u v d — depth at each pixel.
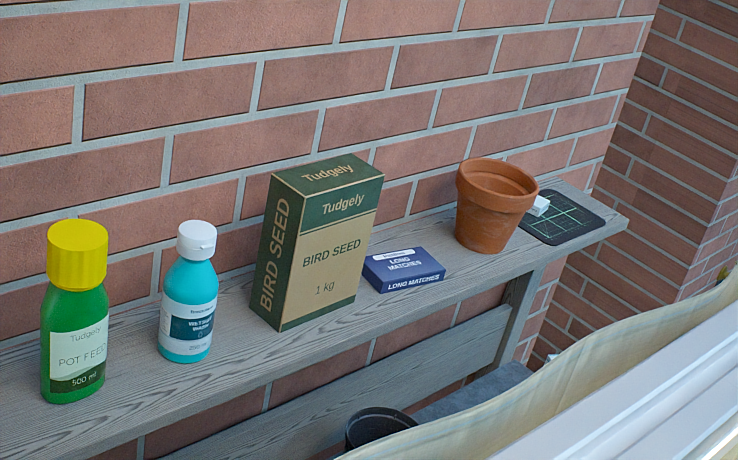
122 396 0.905
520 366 1.795
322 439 1.452
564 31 1.407
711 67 2.386
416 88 1.211
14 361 0.913
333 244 1.042
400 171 1.283
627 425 0.315
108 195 0.930
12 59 0.772
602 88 1.599
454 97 1.285
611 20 1.498
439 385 1.663
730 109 2.374
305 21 1.003
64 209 0.897
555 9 1.356
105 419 0.872
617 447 0.304
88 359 0.864
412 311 1.154
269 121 1.045
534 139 1.515
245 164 1.053
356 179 1.021
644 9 1.564
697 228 2.527
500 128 1.418
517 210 1.265
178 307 0.929
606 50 1.538
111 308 1.015
